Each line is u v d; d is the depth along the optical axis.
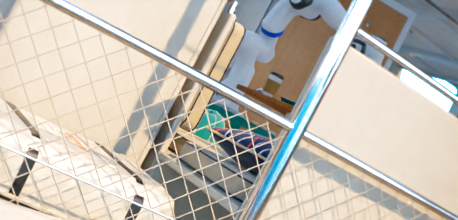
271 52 3.827
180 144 2.443
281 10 3.720
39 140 1.659
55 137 1.779
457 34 5.773
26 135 1.642
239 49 3.758
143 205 1.763
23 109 2.002
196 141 2.456
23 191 1.646
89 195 1.706
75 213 1.703
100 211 1.724
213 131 2.149
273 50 3.836
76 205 1.699
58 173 1.667
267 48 3.798
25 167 1.632
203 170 2.116
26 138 1.635
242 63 3.773
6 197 1.626
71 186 1.685
